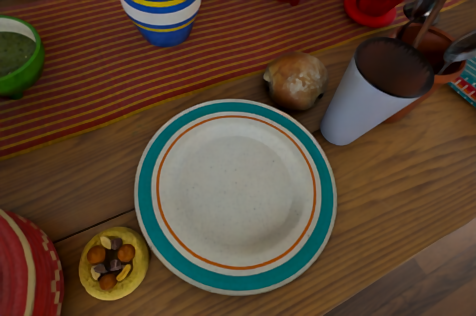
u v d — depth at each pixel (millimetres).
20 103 404
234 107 397
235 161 375
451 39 377
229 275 300
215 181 360
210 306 313
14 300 222
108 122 403
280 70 415
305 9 555
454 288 1061
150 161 350
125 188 364
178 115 382
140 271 310
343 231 364
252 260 310
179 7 399
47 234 331
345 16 556
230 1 546
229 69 467
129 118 411
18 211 340
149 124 410
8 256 233
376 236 365
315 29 531
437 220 382
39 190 353
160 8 391
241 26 517
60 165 370
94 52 459
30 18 479
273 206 352
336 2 574
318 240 324
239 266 306
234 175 366
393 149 428
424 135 445
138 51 468
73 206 348
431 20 341
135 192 330
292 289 328
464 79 472
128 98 424
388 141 434
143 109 418
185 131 375
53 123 394
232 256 311
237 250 319
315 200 347
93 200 354
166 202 331
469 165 427
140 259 314
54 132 388
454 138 447
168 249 305
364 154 419
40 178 360
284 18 537
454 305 1034
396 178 406
